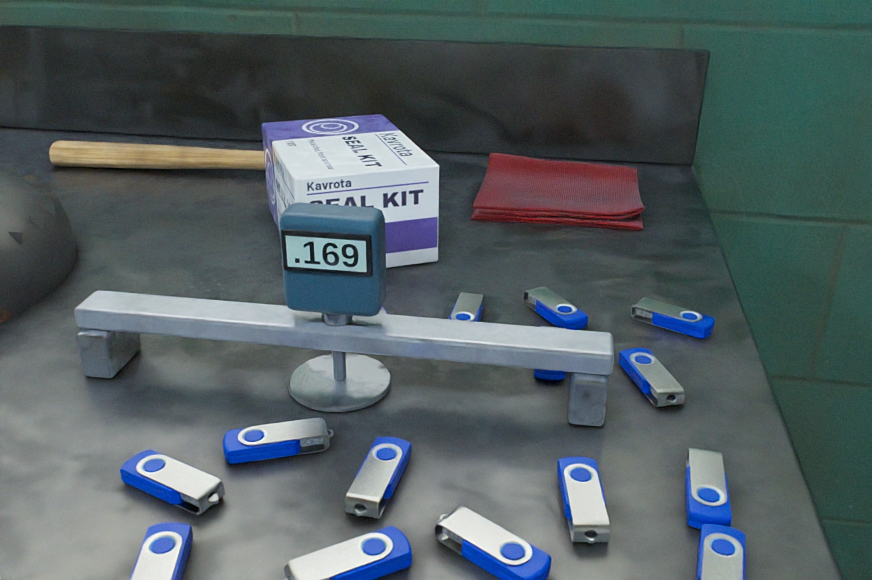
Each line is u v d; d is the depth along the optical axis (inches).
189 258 26.40
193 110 37.92
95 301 19.88
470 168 34.89
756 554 15.02
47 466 17.06
